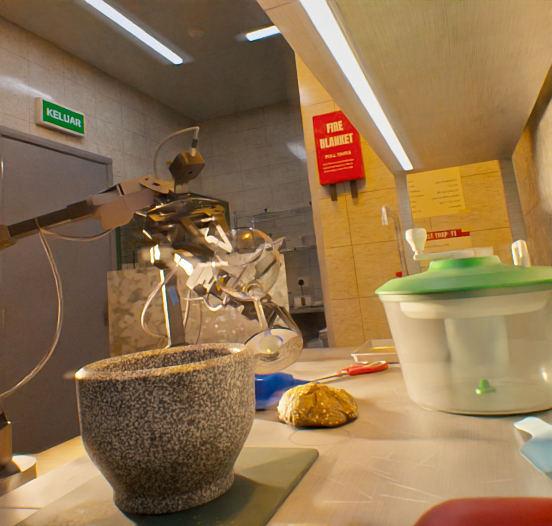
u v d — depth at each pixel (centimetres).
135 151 406.5
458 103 78.3
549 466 45.1
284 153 476.8
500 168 124.2
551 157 88.7
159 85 419.6
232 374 44.7
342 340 192.5
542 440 46.9
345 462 51.8
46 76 328.0
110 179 369.4
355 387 85.7
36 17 306.1
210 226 86.1
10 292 277.5
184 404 41.7
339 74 62.2
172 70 394.1
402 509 40.4
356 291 192.8
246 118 496.3
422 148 104.8
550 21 54.3
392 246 190.0
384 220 118.1
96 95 372.2
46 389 290.2
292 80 435.9
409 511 39.9
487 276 62.9
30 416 277.5
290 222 465.8
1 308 269.1
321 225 200.9
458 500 22.1
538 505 21.1
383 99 72.8
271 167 479.9
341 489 45.3
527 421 55.0
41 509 46.5
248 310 98.4
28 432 274.8
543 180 100.1
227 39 354.0
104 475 44.0
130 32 333.1
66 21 313.5
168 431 41.2
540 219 111.6
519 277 62.1
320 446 57.5
